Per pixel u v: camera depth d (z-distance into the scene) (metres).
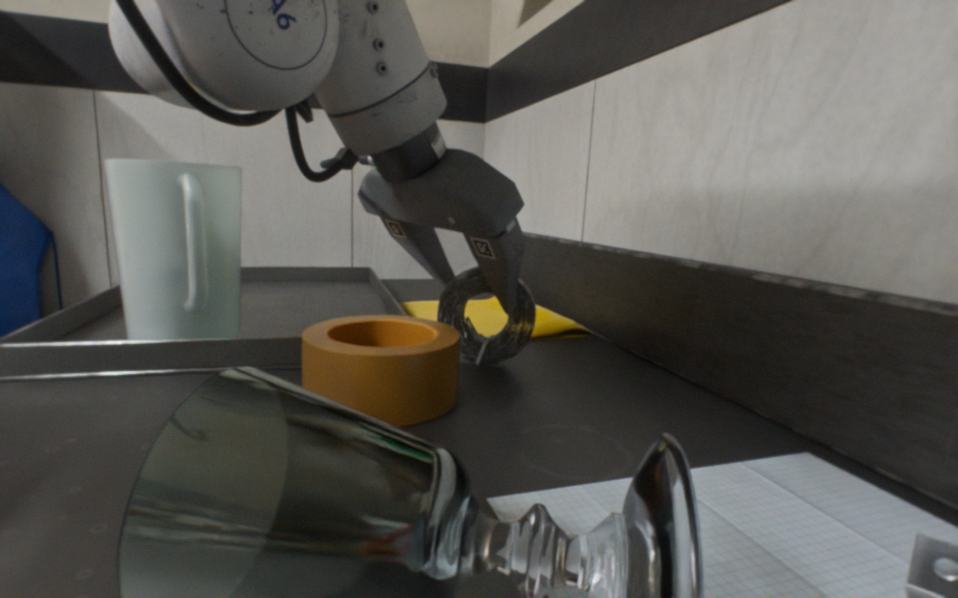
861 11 0.319
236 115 0.245
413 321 0.406
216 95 0.220
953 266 0.276
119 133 0.829
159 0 0.186
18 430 0.304
